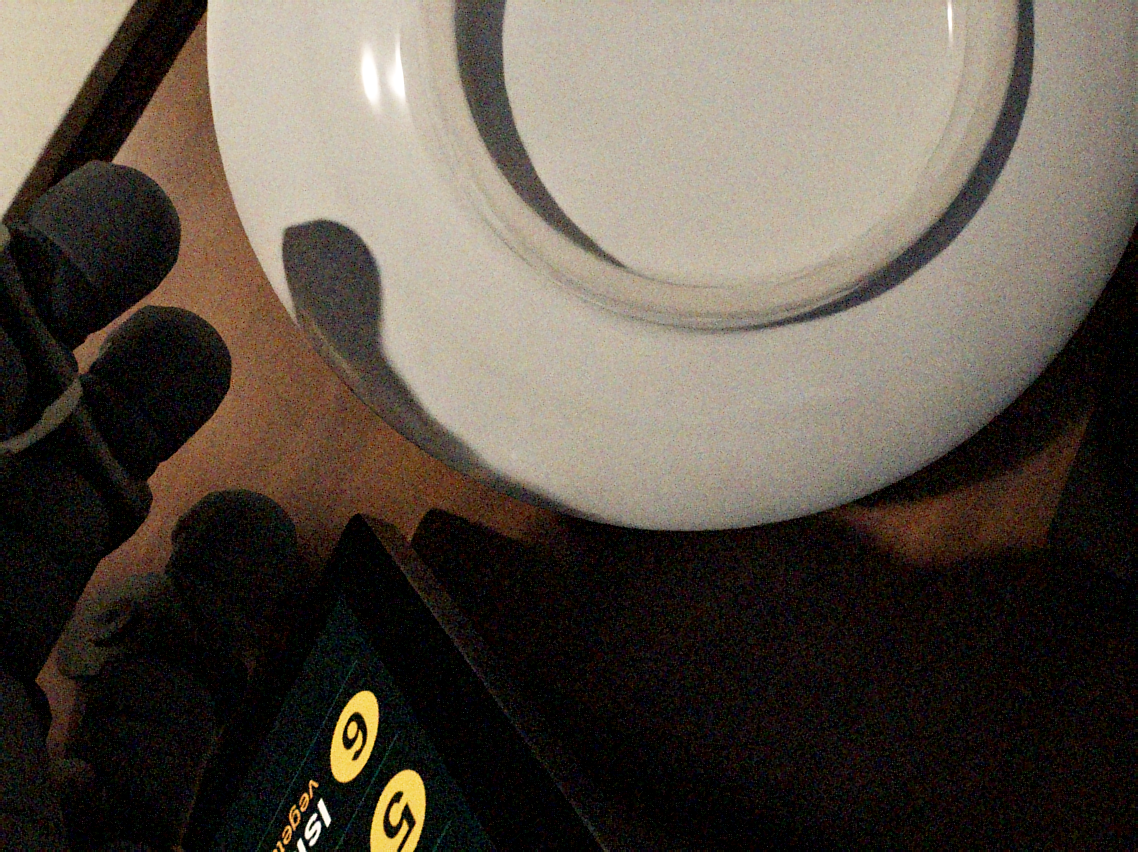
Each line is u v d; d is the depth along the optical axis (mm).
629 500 137
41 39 191
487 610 217
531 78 123
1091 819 224
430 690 155
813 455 134
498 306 127
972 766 222
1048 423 215
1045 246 130
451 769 145
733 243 126
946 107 124
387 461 213
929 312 129
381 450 213
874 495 216
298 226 130
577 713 220
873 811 223
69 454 103
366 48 124
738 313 118
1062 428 215
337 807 163
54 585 96
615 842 123
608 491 136
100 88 199
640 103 124
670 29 123
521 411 131
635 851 123
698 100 124
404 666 162
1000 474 216
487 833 134
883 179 125
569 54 123
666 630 218
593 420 131
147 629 107
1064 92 127
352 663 175
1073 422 215
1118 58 128
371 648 172
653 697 220
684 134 124
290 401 212
